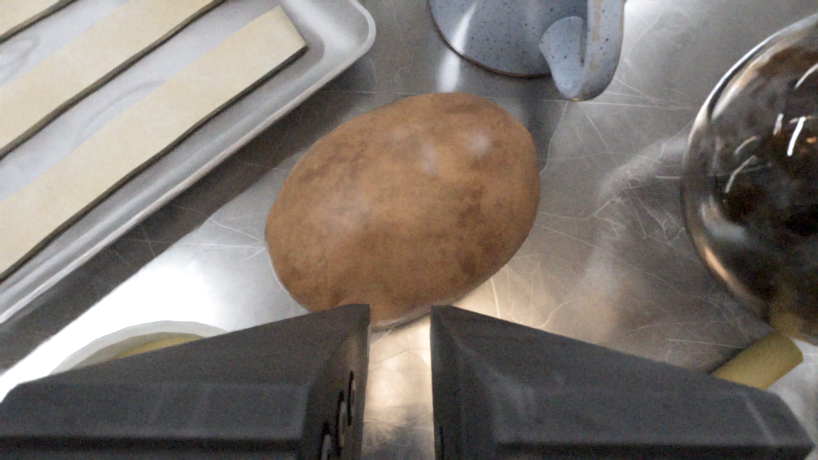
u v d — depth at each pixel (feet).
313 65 0.781
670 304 0.709
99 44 0.769
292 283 0.565
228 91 0.753
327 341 0.233
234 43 0.774
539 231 0.733
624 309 0.706
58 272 0.636
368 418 0.661
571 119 0.781
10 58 0.772
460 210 0.533
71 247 0.696
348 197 0.532
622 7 0.577
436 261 0.543
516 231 0.571
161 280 0.702
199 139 0.745
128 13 0.784
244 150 0.756
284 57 0.770
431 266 0.544
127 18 0.782
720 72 0.809
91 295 0.695
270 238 0.589
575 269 0.719
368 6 0.827
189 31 0.792
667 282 0.717
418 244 0.532
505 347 0.225
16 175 0.724
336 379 0.216
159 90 0.751
